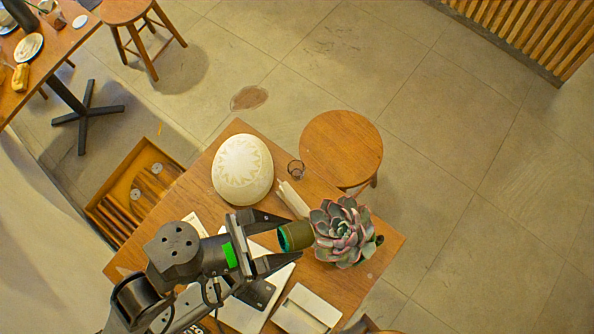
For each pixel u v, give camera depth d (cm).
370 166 130.6
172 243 46.3
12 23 132.2
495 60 200.6
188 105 192.7
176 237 46.8
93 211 170.5
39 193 132.6
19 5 117.2
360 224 87.2
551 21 163.3
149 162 181.2
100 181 178.5
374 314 154.5
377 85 194.7
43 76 121.6
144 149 183.8
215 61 202.4
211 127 187.7
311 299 86.4
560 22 157.8
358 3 216.1
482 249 162.9
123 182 177.7
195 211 102.3
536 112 188.2
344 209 87.3
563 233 163.7
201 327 89.5
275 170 106.1
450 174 176.5
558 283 155.0
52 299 71.6
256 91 194.6
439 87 193.9
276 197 103.3
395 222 168.8
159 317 70.0
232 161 95.3
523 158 178.5
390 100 191.3
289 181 104.9
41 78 121.3
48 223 113.3
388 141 183.1
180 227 47.5
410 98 191.6
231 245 54.6
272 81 196.7
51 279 79.9
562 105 189.8
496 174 175.8
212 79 198.1
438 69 198.1
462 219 168.3
